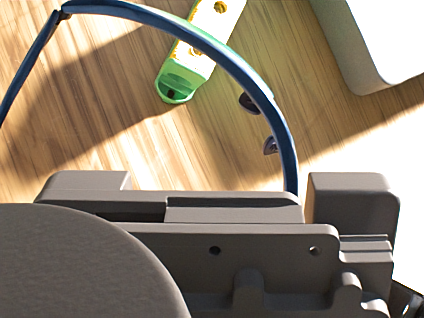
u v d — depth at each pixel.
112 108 0.424
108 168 0.421
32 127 0.411
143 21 0.202
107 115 0.423
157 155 0.429
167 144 0.431
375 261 0.127
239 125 0.443
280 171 0.448
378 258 0.128
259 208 0.135
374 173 0.147
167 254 0.127
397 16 0.474
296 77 0.455
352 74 0.442
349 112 0.463
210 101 0.439
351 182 0.144
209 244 0.126
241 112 0.444
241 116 0.444
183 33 0.201
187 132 0.434
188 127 0.435
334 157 0.458
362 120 0.465
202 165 0.435
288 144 0.206
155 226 0.127
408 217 0.469
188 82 0.424
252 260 0.127
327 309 0.125
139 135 0.427
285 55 0.454
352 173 0.148
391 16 0.473
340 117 0.461
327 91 0.460
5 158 0.406
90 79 0.422
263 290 0.124
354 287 0.123
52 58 0.417
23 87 0.411
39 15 0.416
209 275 0.129
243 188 0.441
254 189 0.443
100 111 0.422
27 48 0.413
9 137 0.407
